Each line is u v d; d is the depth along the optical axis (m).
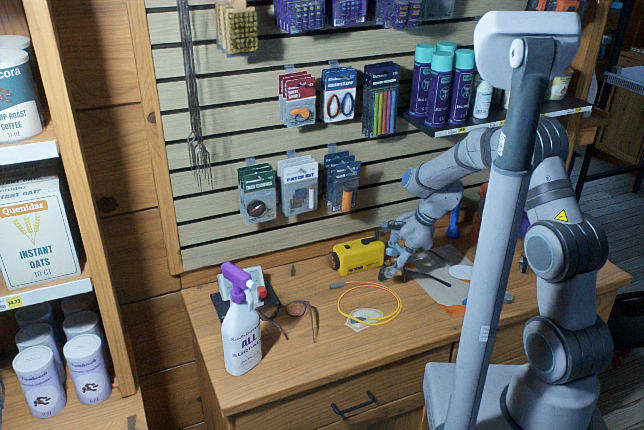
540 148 0.940
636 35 3.901
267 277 1.631
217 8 1.220
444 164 1.210
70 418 1.266
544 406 0.991
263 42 1.319
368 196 1.671
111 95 1.258
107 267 1.136
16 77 0.928
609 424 2.161
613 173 3.609
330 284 1.583
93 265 1.120
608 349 0.951
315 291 1.576
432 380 1.156
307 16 1.213
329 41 1.385
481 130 1.097
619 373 2.389
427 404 1.156
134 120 1.305
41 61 0.910
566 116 1.798
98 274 1.134
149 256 1.492
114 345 1.232
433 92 1.416
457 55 1.397
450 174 1.223
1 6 1.089
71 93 1.208
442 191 1.369
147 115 1.286
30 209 1.031
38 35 0.891
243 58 1.318
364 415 1.459
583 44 1.683
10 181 1.068
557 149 0.953
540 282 0.976
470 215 1.919
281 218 1.581
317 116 1.472
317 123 1.482
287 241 1.629
